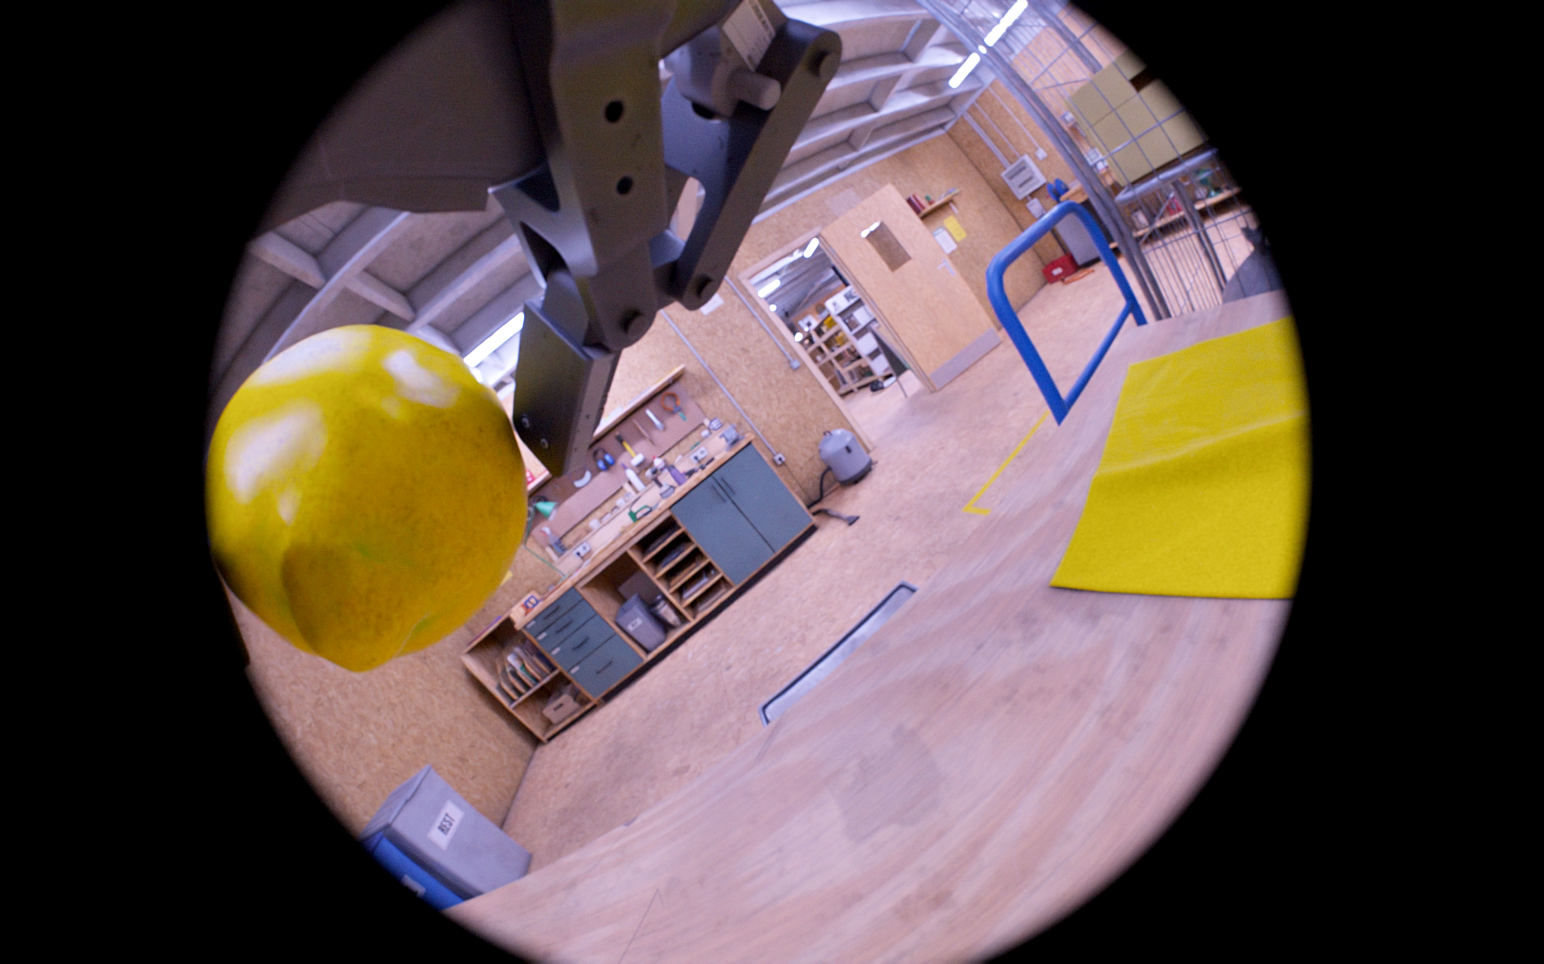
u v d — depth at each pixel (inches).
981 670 6.53
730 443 104.57
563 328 2.65
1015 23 86.78
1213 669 3.14
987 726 5.43
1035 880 2.76
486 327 84.30
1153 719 3.40
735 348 132.42
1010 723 5.17
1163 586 4.78
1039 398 83.26
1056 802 3.53
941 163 153.16
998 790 4.31
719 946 3.99
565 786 70.20
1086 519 7.45
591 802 60.13
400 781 52.17
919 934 2.95
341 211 35.00
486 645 106.74
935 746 5.77
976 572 8.98
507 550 2.76
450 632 2.40
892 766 5.96
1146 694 3.77
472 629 112.77
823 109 99.95
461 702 86.96
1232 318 7.26
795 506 109.52
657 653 103.91
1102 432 9.30
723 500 103.89
